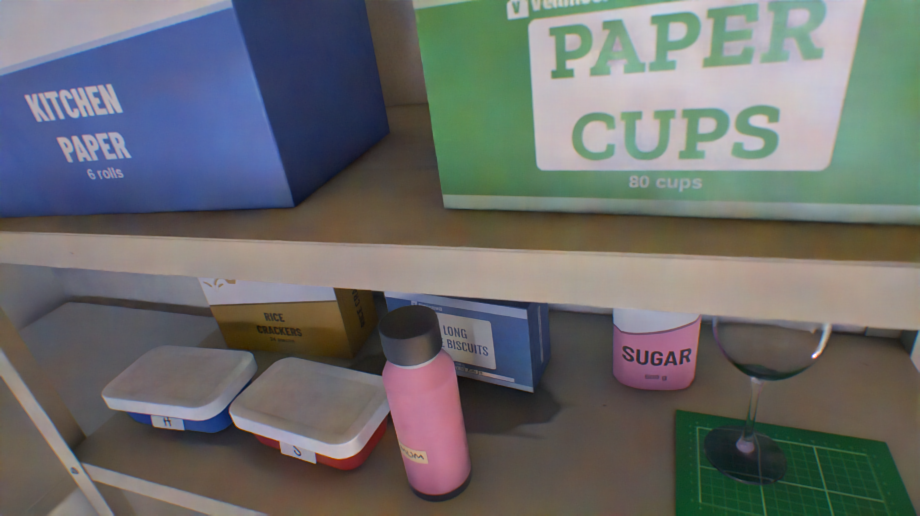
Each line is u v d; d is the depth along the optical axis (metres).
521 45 0.258
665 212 0.269
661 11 0.227
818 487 0.449
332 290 0.661
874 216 0.232
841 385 0.549
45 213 0.440
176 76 0.341
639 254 0.241
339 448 0.499
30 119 0.393
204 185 0.380
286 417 0.544
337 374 0.594
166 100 0.352
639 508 0.458
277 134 0.349
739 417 0.531
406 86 0.664
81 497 0.659
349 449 0.502
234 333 0.762
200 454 0.594
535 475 0.504
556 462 0.514
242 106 0.339
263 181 0.364
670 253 0.237
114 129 0.376
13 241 0.425
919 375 0.546
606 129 0.261
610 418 0.554
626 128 0.257
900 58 0.202
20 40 0.360
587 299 0.263
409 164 0.425
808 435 0.496
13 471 0.699
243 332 0.754
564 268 0.259
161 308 1.099
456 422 0.465
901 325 0.216
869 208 0.231
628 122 0.255
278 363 0.629
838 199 0.234
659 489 0.472
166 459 0.595
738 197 0.251
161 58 0.338
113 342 0.965
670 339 0.542
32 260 0.429
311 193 0.390
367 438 0.520
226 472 0.565
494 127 0.285
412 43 0.634
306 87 0.383
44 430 0.595
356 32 0.461
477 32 0.264
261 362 0.738
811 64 0.215
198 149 0.366
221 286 0.720
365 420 0.521
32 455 0.722
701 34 0.225
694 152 0.249
